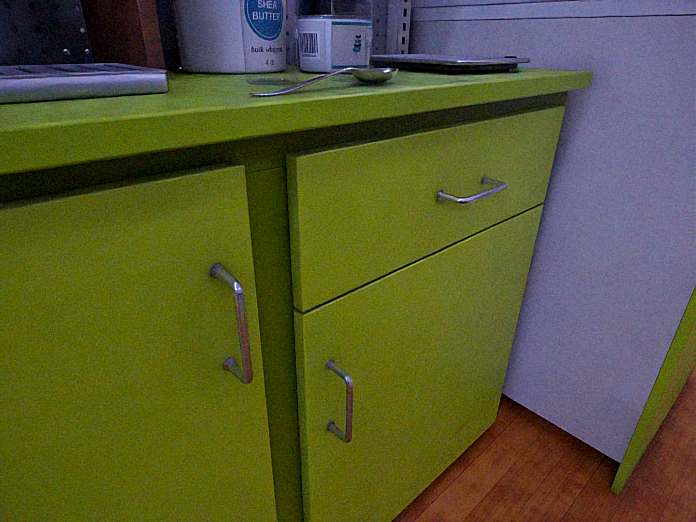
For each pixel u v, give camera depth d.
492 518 0.870
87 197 0.278
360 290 0.498
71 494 0.341
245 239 0.369
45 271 0.276
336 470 0.597
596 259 0.810
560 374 0.935
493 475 0.956
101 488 0.357
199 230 0.338
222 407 0.417
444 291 0.630
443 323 0.661
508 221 0.692
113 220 0.293
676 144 0.672
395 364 0.607
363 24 0.564
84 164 0.288
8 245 0.258
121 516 0.380
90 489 0.351
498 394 0.942
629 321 0.799
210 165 0.341
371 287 0.510
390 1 0.907
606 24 0.693
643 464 0.985
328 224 0.429
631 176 0.729
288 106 0.340
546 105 0.689
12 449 0.300
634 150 0.715
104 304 0.308
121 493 0.372
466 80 0.512
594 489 0.929
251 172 0.376
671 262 0.723
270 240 0.413
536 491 0.923
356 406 0.576
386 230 0.493
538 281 0.909
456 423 0.835
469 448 1.019
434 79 0.520
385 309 0.545
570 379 0.921
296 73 0.587
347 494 0.641
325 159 0.398
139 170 0.313
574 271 0.847
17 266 0.265
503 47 0.822
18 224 0.258
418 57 0.650
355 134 0.440
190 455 0.410
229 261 0.366
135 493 0.382
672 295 0.736
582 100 0.750
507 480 0.946
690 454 1.010
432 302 0.617
